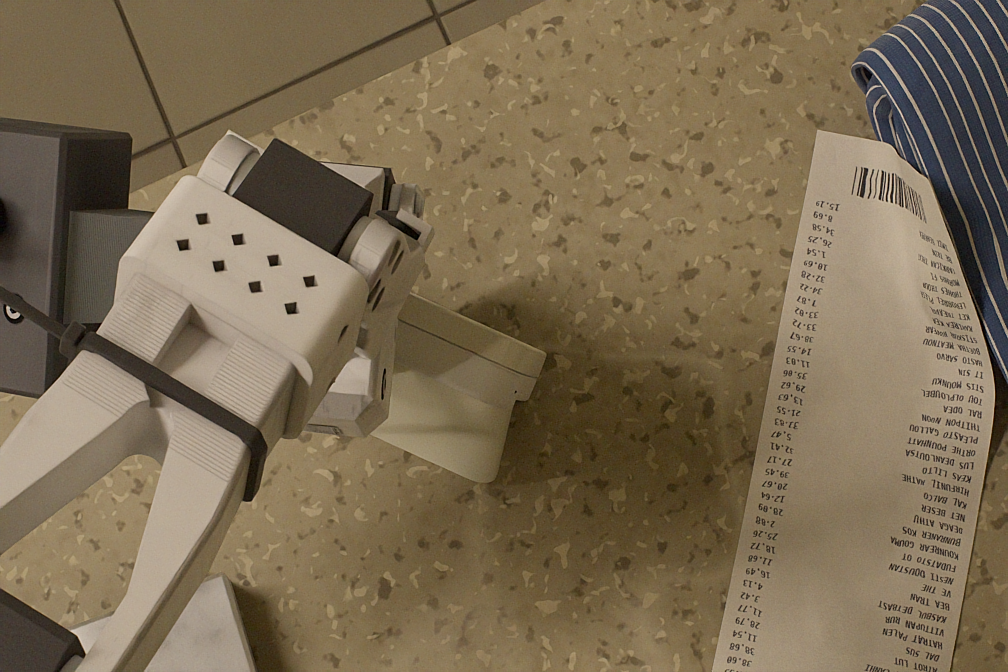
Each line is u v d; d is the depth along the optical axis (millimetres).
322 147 858
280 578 824
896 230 848
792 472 832
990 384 829
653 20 869
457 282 847
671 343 843
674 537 828
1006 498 831
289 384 603
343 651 819
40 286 669
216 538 590
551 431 836
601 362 841
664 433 836
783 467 833
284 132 859
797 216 853
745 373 841
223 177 632
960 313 824
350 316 613
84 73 1794
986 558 827
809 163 857
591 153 858
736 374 841
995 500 831
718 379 840
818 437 835
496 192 855
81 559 825
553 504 830
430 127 860
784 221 853
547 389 839
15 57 1797
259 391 599
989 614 822
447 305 846
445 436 815
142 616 566
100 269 674
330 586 824
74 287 672
